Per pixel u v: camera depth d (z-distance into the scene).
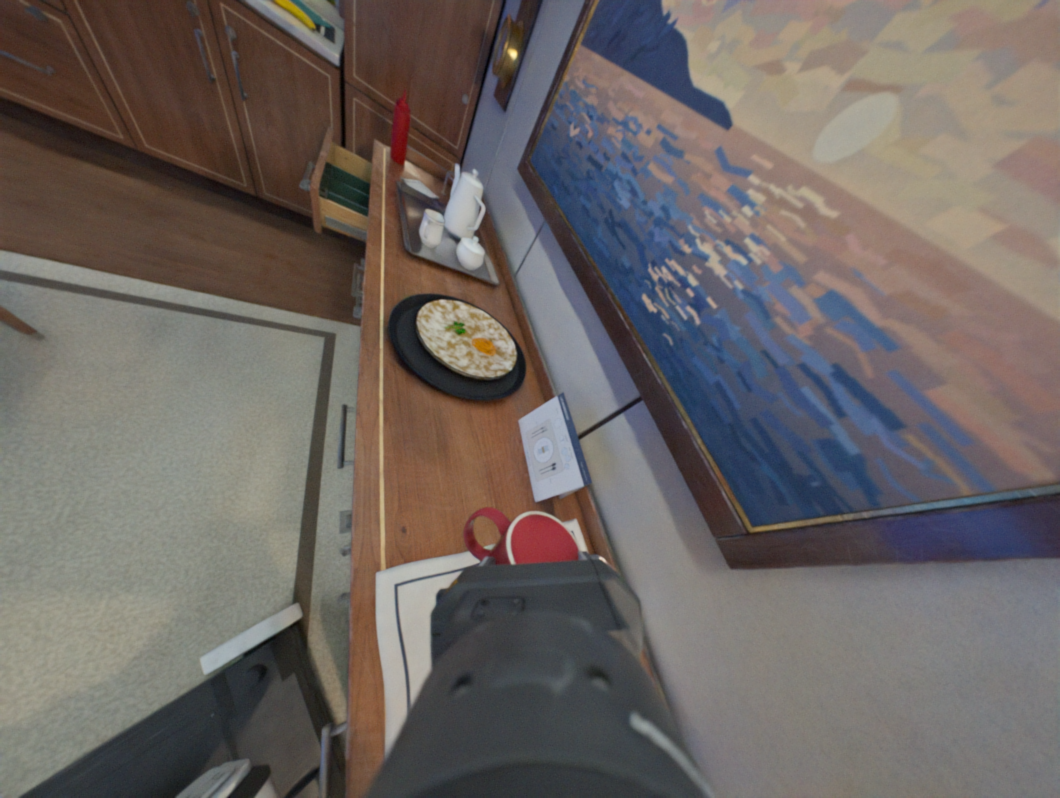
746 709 0.330
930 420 0.217
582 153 0.602
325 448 1.071
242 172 1.283
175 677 0.625
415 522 0.379
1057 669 0.178
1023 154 0.185
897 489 0.231
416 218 0.802
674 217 0.415
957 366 0.207
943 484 0.211
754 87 0.326
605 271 0.536
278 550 0.844
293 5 0.987
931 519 0.208
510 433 0.575
